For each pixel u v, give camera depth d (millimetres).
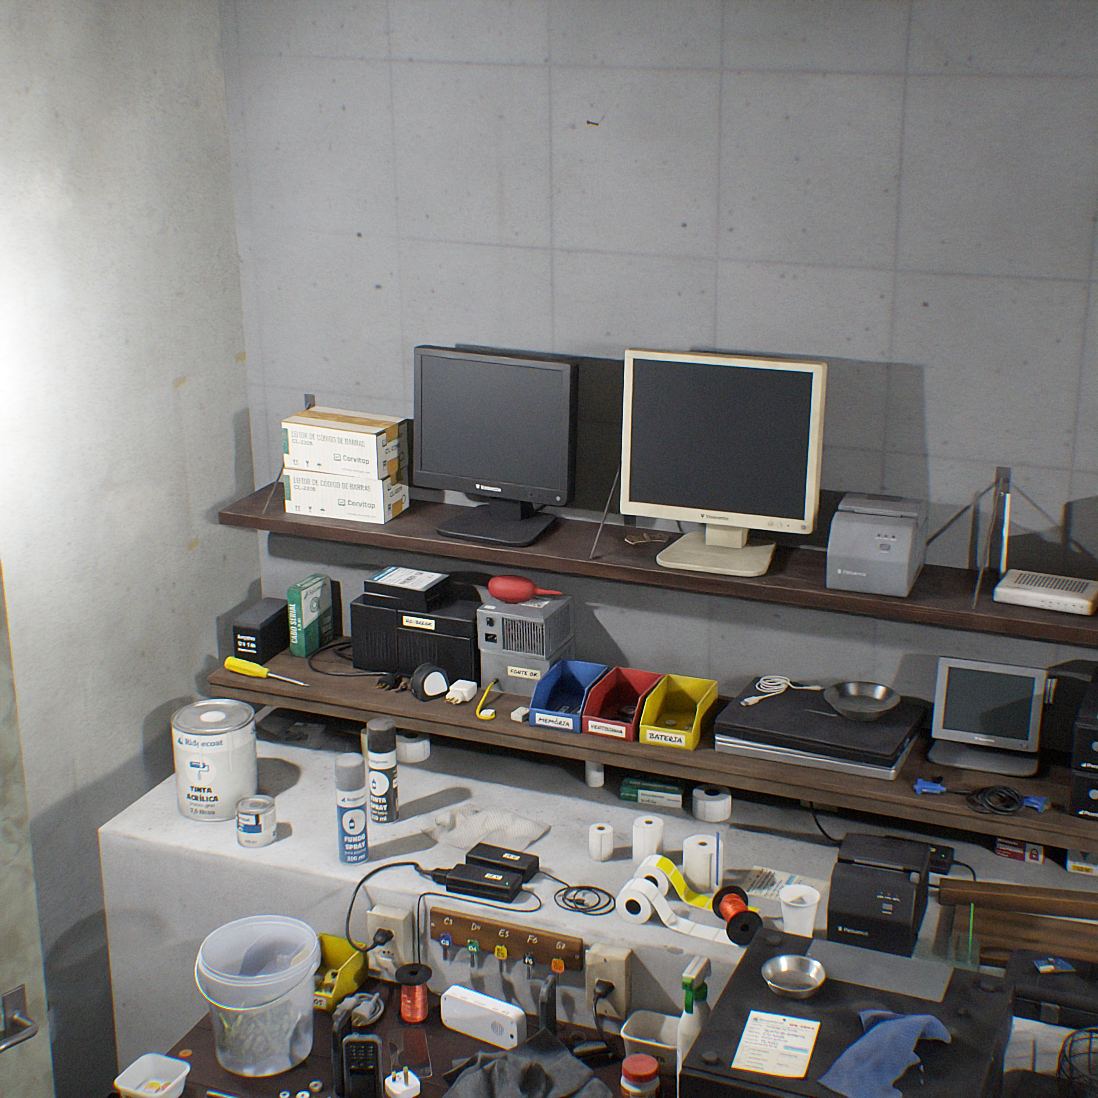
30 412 3353
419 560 3960
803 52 3321
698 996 3092
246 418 4004
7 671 2919
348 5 3634
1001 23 3180
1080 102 3169
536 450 3605
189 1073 3261
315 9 3664
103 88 3441
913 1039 2765
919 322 3385
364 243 3778
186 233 3726
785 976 2975
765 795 3789
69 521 3491
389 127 3678
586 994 3308
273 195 3827
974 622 3287
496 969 3420
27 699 3443
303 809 3756
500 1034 3303
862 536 3347
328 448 3757
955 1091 2705
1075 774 3247
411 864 3537
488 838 3609
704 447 3474
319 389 3927
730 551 3553
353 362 3874
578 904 3394
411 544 3695
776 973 2983
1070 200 3222
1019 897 3355
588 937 3318
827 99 3329
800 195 3399
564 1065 3221
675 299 3554
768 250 3453
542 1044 3262
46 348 3373
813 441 3394
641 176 3506
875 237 3369
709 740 3578
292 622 3963
